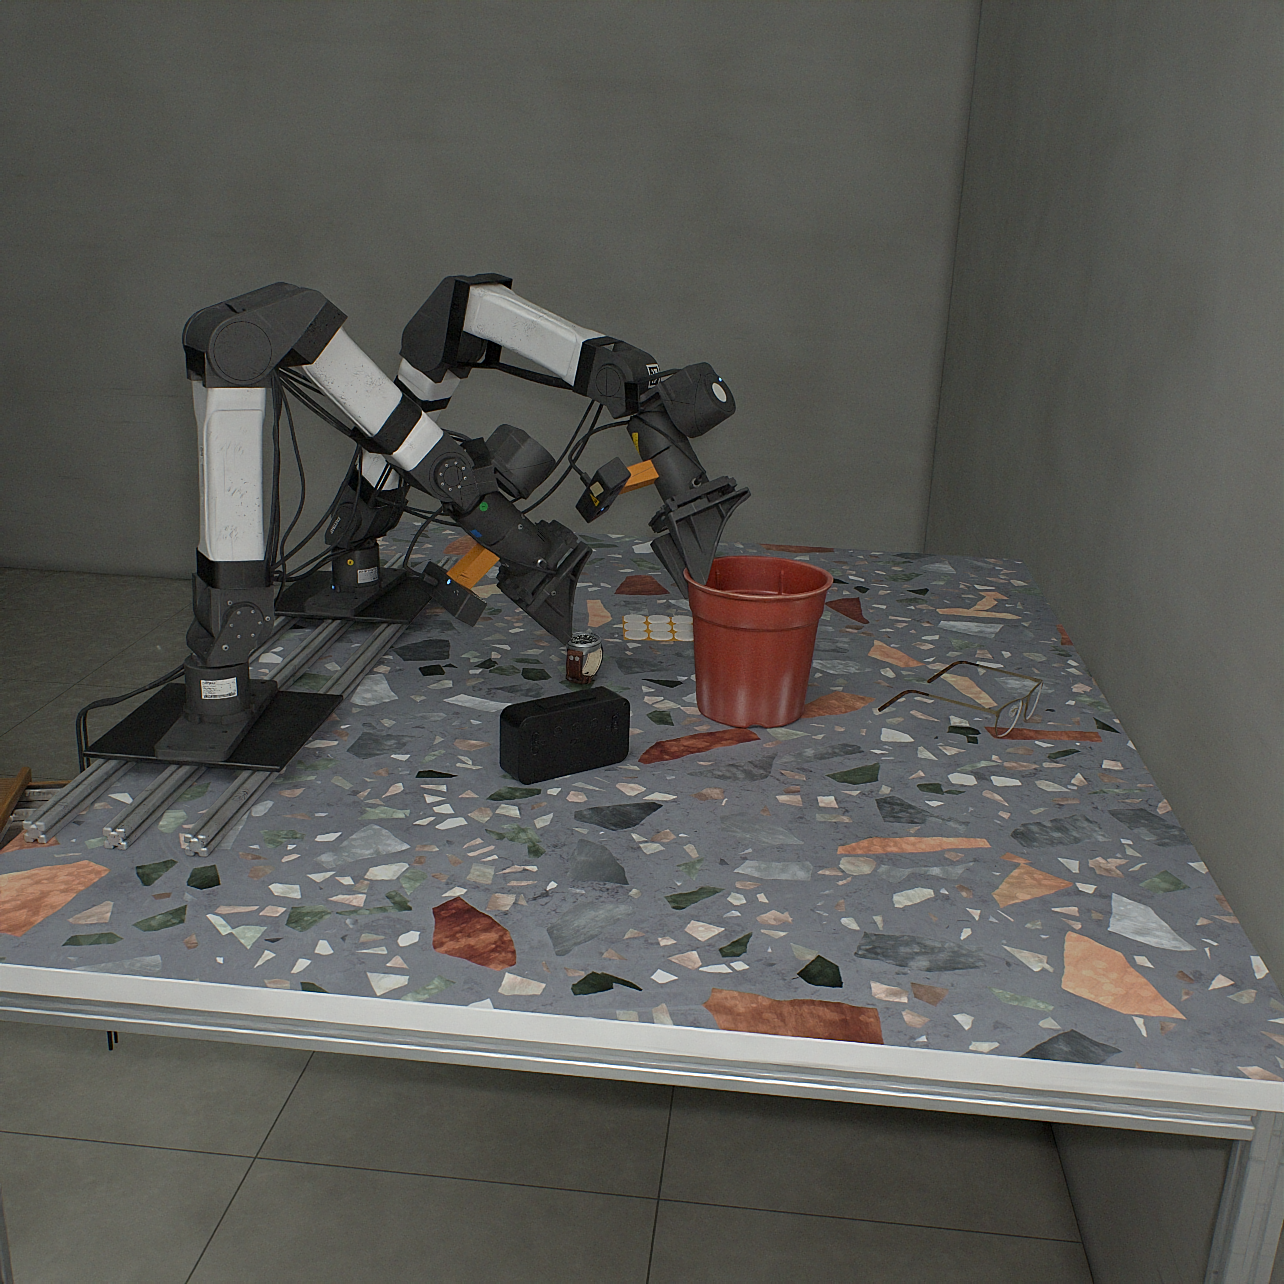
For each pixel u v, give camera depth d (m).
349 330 4.515
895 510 4.515
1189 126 1.791
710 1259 1.888
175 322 4.567
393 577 1.896
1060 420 2.485
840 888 1.181
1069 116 2.592
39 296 4.587
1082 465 2.282
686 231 4.307
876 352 4.363
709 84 4.166
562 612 1.570
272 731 1.394
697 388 1.504
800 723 1.538
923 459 4.453
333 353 1.339
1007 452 3.032
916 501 4.498
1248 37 1.577
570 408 4.520
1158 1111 0.982
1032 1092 0.980
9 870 1.159
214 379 1.279
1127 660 1.918
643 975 1.042
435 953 1.061
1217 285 1.630
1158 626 1.778
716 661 1.500
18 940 1.057
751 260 4.314
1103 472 2.133
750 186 4.245
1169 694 1.710
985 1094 0.993
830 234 4.265
